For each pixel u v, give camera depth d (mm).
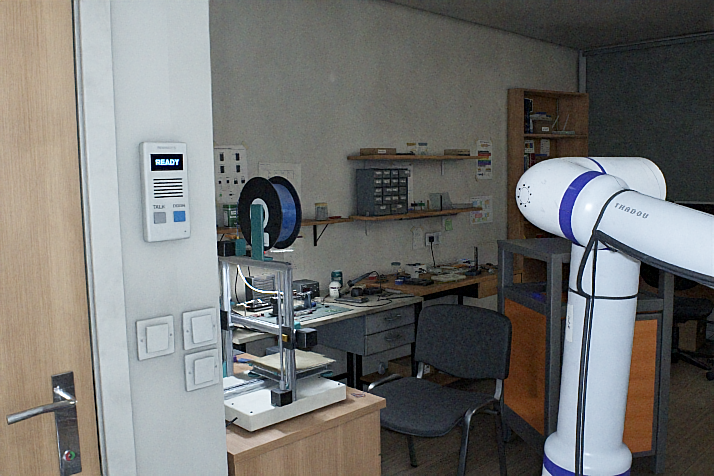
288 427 1666
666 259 813
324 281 3869
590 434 1125
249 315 3160
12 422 1098
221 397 1462
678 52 5220
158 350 1332
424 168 4444
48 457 1201
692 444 3271
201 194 1396
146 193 1282
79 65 1196
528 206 1012
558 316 2789
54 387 1200
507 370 2763
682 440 3325
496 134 5019
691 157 5219
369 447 1836
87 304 1240
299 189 3692
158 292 1339
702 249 762
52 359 1198
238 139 3389
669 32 5083
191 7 1350
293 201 1723
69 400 1168
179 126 1349
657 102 5380
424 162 4440
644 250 842
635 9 4331
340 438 1754
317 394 1767
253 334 2798
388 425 2604
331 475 1738
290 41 3584
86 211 1224
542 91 5134
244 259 1800
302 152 3693
